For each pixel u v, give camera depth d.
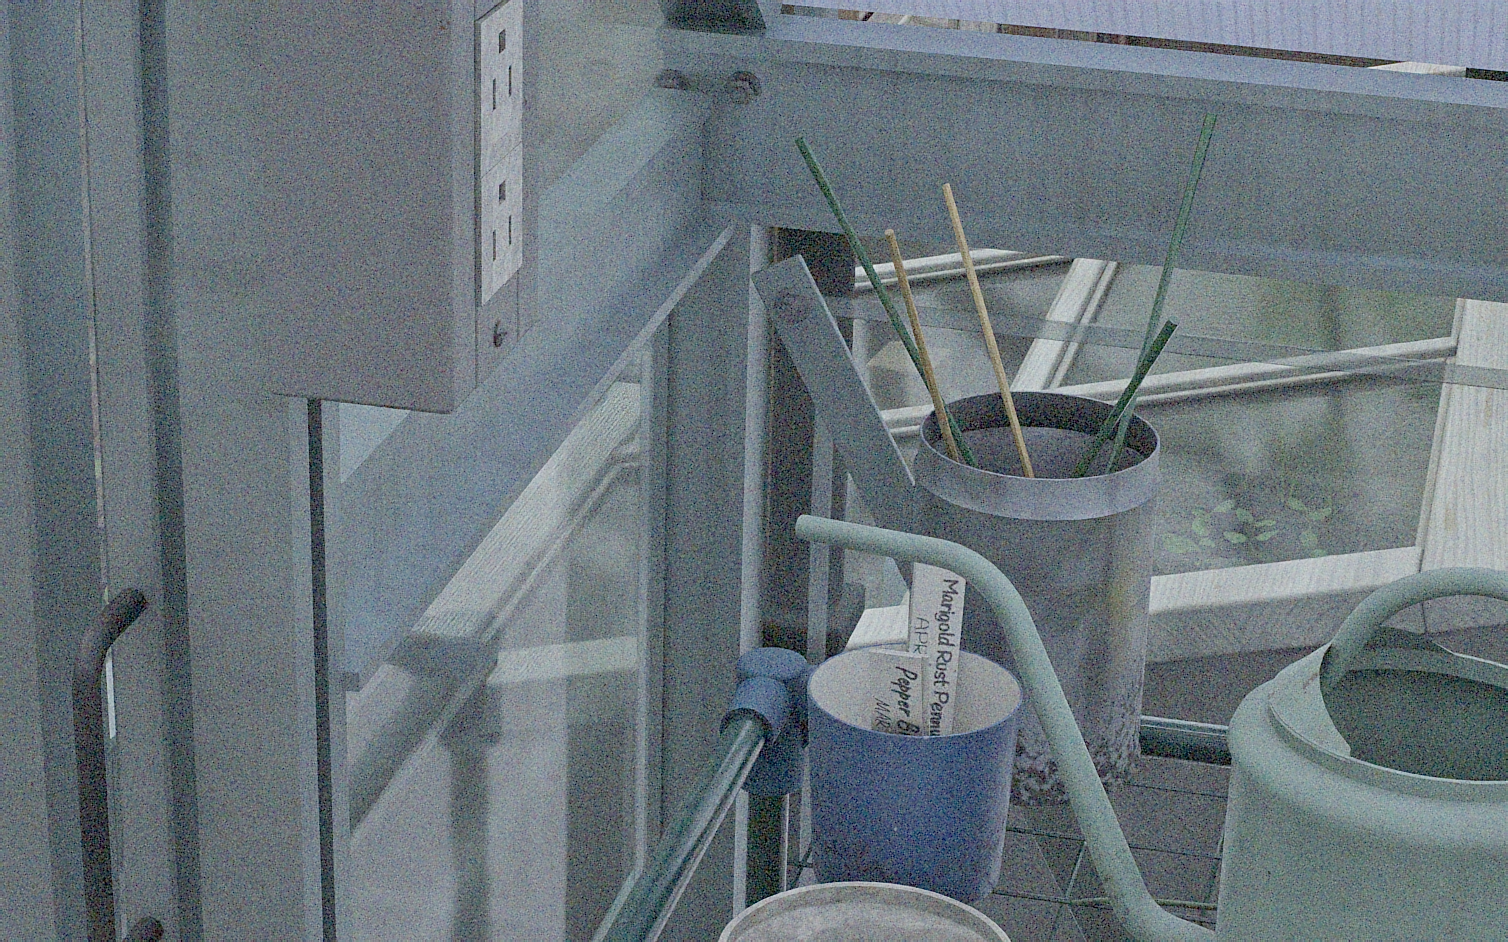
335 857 0.947
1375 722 1.071
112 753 0.983
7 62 0.862
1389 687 1.068
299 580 0.894
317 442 0.899
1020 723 1.204
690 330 1.339
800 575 1.427
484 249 0.848
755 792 1.331
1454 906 0.975
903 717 1.115
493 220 0.852
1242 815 1.017
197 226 0.859
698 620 1.385
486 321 0.861
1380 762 1.077
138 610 0.904
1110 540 1.184
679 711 1.403
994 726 1.122
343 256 0.834
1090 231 1.298
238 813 0.921
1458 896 0.974
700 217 1.311
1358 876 0.982
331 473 0.909
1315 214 1.273
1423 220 1.264
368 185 0.825
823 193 1.197
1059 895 2.078
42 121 0.885
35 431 0.904
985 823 1.138
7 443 0.902
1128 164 1.283
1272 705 1.014
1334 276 1.275
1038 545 1.178
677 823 1.209
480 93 0.831
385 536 0.991
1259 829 1.007
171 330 0.894
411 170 0.821
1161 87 1.258
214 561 0.893
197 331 0.870
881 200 1.314
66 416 0.922
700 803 1.222
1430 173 1.256
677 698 1.401
